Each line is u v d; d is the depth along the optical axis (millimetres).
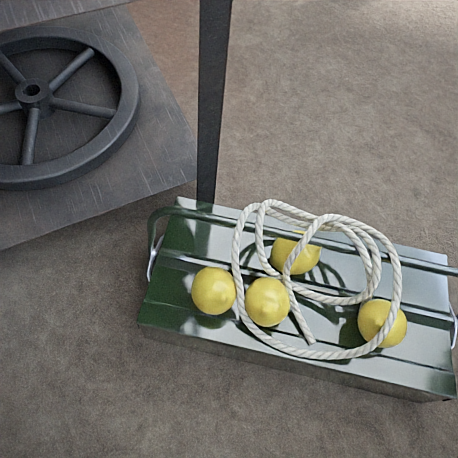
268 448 606
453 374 578
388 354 590
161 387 638
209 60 483
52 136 721
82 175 684
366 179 861
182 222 674
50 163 650
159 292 615
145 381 641
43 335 665
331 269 649
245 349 580
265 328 595
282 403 637
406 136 927
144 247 753
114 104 766
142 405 624
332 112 950
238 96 956
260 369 660
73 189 670
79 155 661
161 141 730
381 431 627
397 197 843
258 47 1045
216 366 658
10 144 707
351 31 1101
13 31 796
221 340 580
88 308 691
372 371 572
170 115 762
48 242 746
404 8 1167
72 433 600
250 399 637
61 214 646
